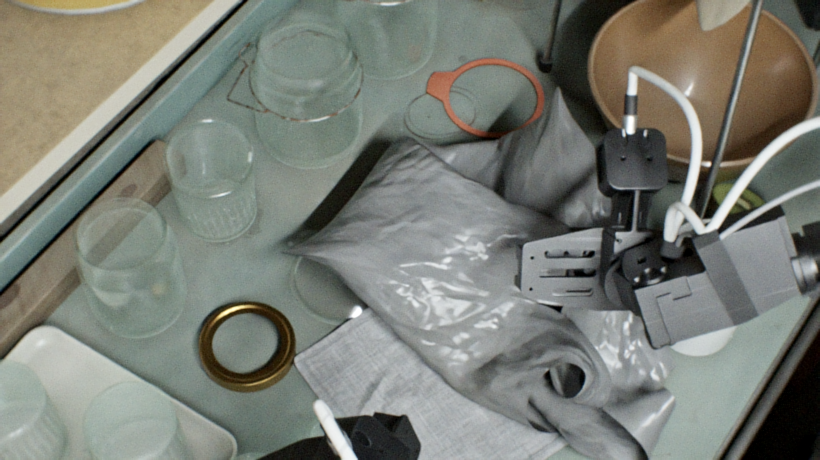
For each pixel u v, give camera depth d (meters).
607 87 1.312
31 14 0.797
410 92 1.373
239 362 1.207
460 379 1.178
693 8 1.326
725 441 1.171
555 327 1.157
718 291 0.932
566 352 1.127
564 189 1.196
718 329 0.945
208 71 1.346
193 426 1.168
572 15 1.430
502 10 1.433
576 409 1.182
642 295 0.947
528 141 1.222
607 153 1.014
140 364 1.205
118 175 1.299
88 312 1.233
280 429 1.173
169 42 0.788
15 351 1.192
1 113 0.756
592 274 1.085
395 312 1.179
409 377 1.196
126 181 1.271
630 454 1.163
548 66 1.380
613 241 1.026
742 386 1.200
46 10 0.796
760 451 2.127
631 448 1.166
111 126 1.299
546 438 1.169
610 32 1.301
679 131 1.340
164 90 1.306
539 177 1.206
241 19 1.356
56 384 1.190
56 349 1.209
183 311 1.234
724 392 1.197
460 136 1.344
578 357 1.123
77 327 1.224
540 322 1.166
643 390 1.191
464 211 1.180
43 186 1.252
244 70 1.315
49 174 0.751
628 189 1.011
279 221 1.288
